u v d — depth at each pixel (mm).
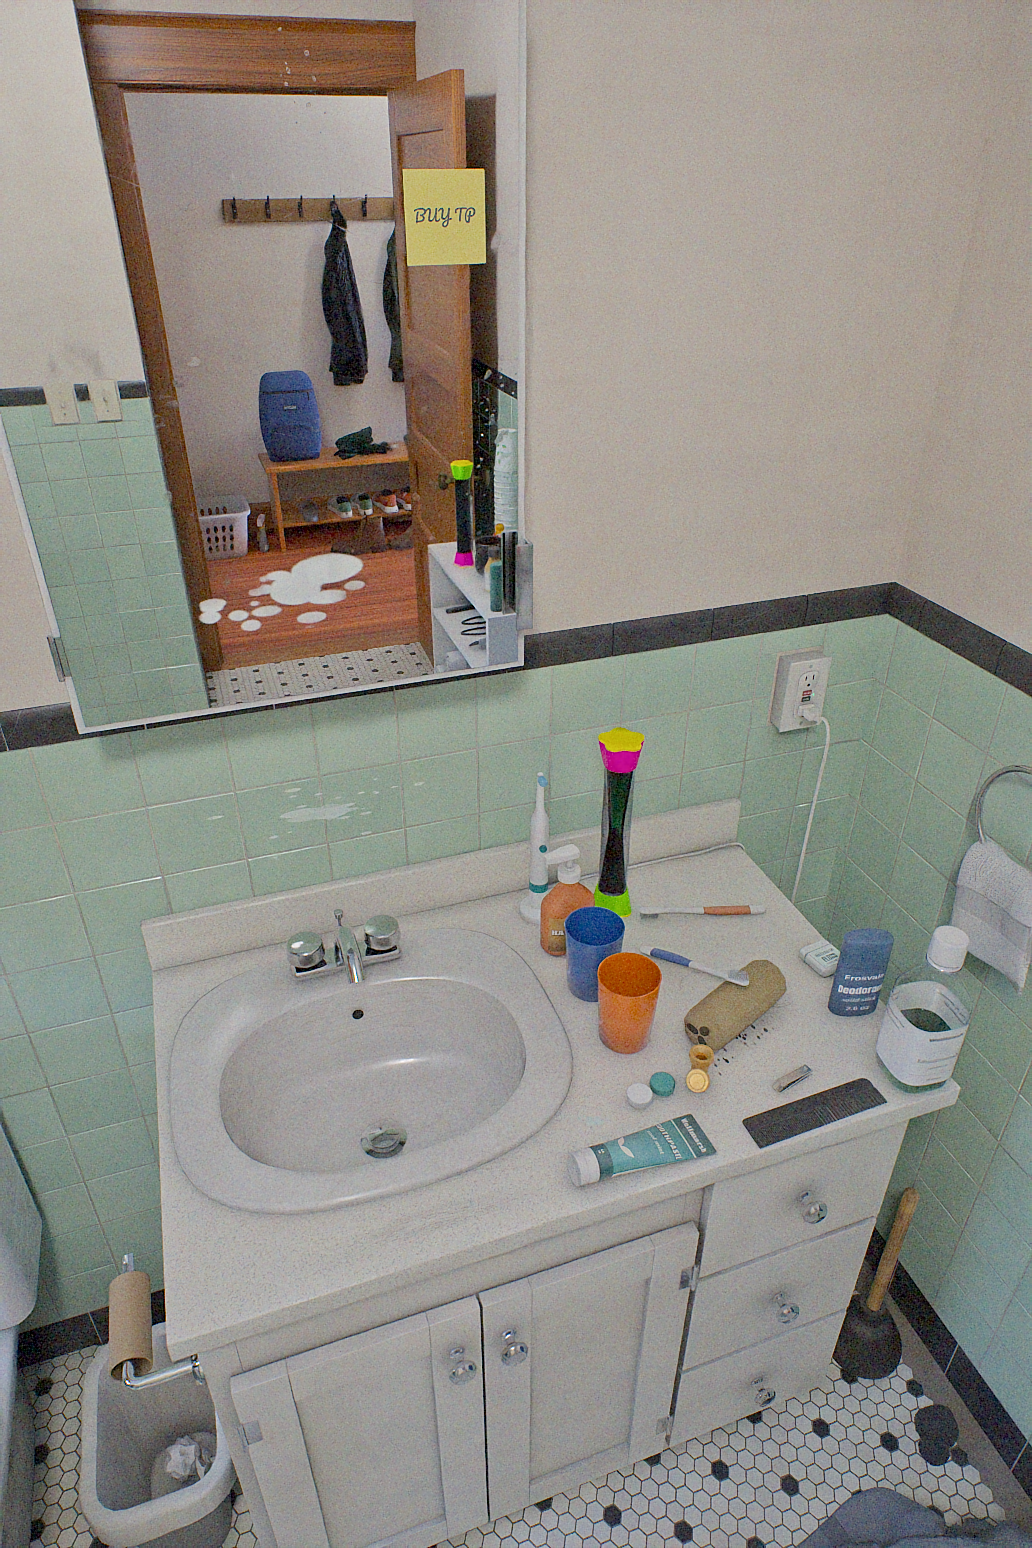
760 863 1653
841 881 1702
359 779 1305
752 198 1094
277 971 1307
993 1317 1517
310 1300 942
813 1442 1579
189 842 1269
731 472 1260
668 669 1382
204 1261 973
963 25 1074
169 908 1311
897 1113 1133
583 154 1014
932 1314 1668
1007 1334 1493
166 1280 957
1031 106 1092
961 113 1123
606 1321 1224
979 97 1120
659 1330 1266
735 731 1483
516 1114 1107
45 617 1071
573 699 1354
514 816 1425
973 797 1363
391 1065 1338
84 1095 1424
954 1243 1578
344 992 1282
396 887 1390
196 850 1278
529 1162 1068
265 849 1312
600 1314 1210
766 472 1277
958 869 1415
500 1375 1189
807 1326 1413
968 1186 1519
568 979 1278
